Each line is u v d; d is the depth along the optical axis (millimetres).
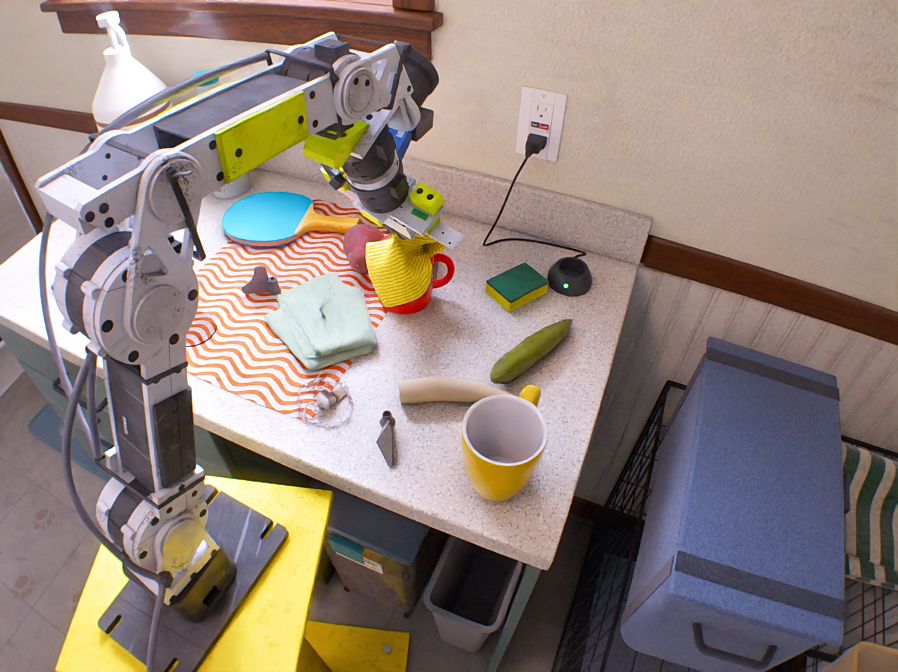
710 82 701
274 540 606
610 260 936
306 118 407
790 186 750
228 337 789
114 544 461
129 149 323
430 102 890
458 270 905
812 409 741
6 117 1353
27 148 1435
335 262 909
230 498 639
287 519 635
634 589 755
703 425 721
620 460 1341
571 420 710
